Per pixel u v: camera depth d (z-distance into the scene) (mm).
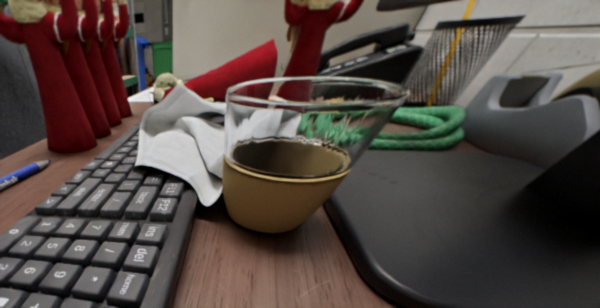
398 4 209
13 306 96
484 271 109
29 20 218
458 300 98
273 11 559
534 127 202
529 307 94
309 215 141
